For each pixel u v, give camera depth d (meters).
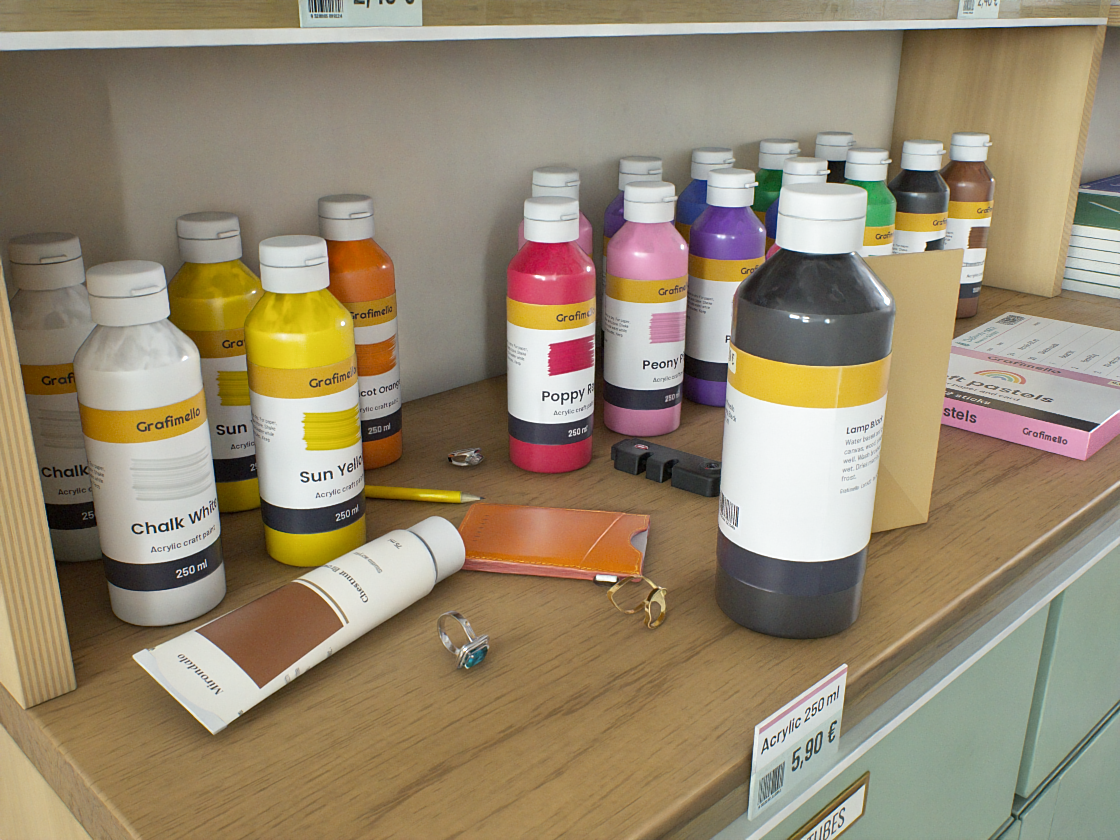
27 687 0.444
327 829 0.383
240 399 0.597
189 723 0.439
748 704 0.452
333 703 0.452
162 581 0.497
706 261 0.751
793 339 0.448
